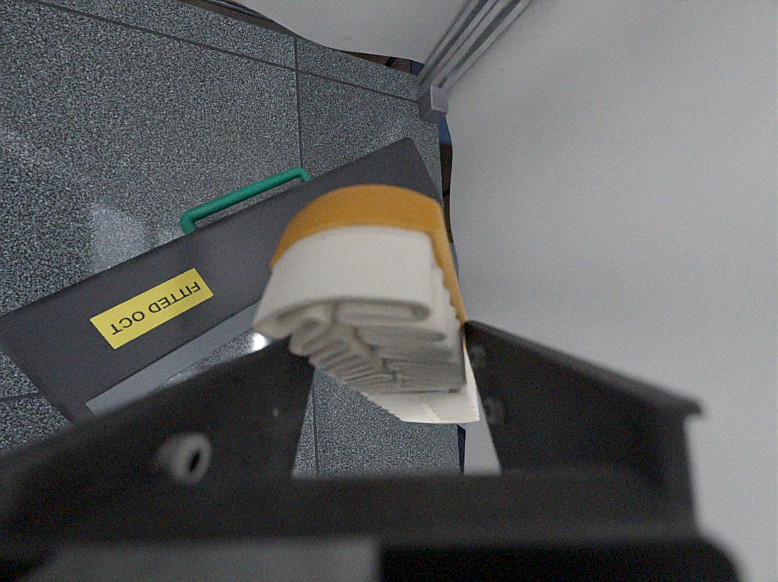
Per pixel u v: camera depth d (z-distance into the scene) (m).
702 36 0.158
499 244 0.304
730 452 0.154
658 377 0.173
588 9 0.213
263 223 0.202
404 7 0.277
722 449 0.156
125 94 0.230
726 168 0.152
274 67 0.282
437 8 0.286
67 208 0.212
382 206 0.061
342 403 0.296
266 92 0.277
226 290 0.190
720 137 0.152
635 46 0.189
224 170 0.258
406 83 0.350
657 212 0.182
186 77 0.249
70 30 0.217
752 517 0.152
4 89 0.201
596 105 0.208
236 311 0.192
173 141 0.243
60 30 0.215
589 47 0.217
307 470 0.278
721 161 0.153
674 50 0.169
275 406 0.063
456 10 0.291
